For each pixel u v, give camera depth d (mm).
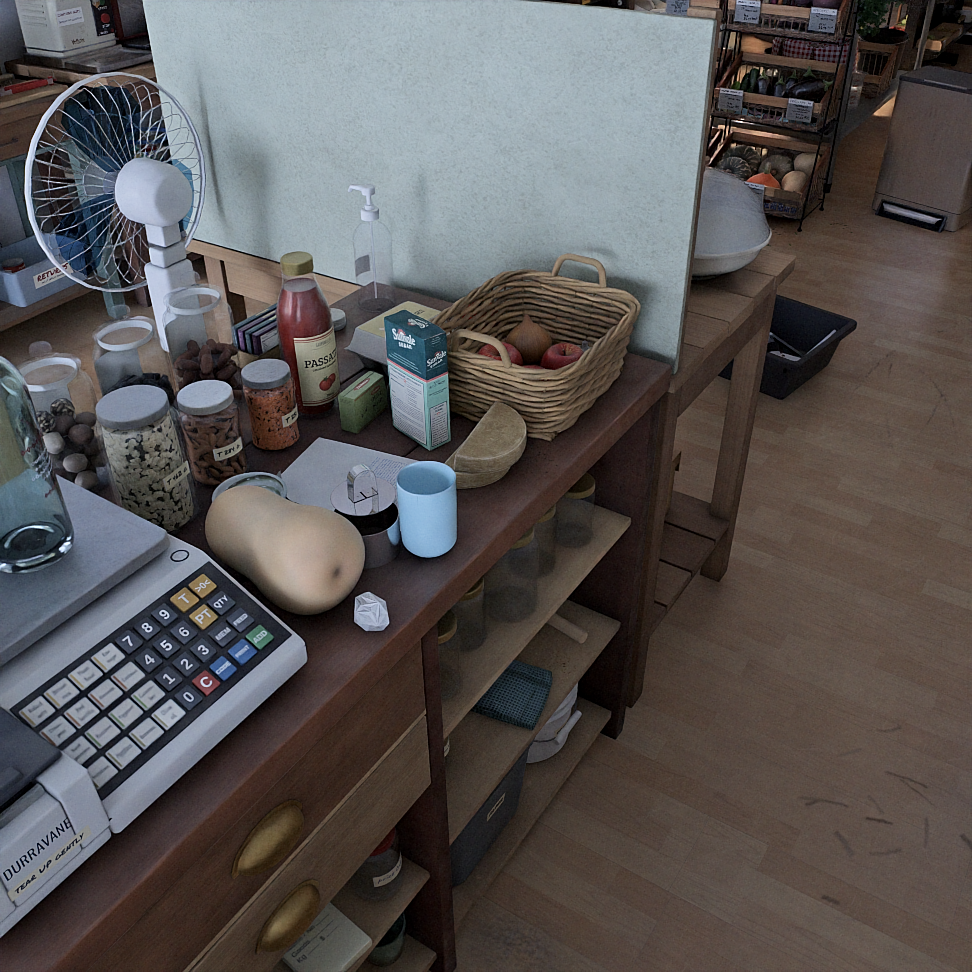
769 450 2951
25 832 737
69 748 832
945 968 1633
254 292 2147
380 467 1318
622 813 1908
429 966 1584
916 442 2980
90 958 789
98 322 3724
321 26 1635
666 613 2164
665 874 1797
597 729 1975
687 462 2903
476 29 1475
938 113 4220
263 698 953
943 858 1809
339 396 1363
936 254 4202
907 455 2922
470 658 1438
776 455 2929
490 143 1567
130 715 869
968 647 2262
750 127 4894
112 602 945
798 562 2523
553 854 1835
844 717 2097
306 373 1371
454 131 1594
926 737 2047
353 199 1795
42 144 3240
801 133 4766
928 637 2292
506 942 1692
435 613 1122
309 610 1040
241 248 2042
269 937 1041
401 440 1373
